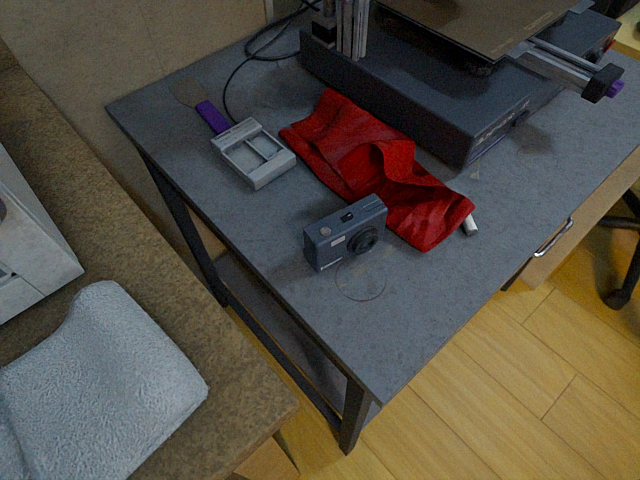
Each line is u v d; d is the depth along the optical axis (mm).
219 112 642
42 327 346
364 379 424
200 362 327
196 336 338
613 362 1171
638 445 1055
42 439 278
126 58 665
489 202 548
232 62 733
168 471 285
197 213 678
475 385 1145
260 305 1065
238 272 1120
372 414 914
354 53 593
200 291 361
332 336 451
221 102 673
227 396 312
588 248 1381
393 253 507
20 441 278
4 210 249
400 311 465
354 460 1049
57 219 408
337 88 663
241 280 1106
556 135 615
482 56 519
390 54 609
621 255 1364
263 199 559
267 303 1067
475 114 532
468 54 554
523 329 1231
